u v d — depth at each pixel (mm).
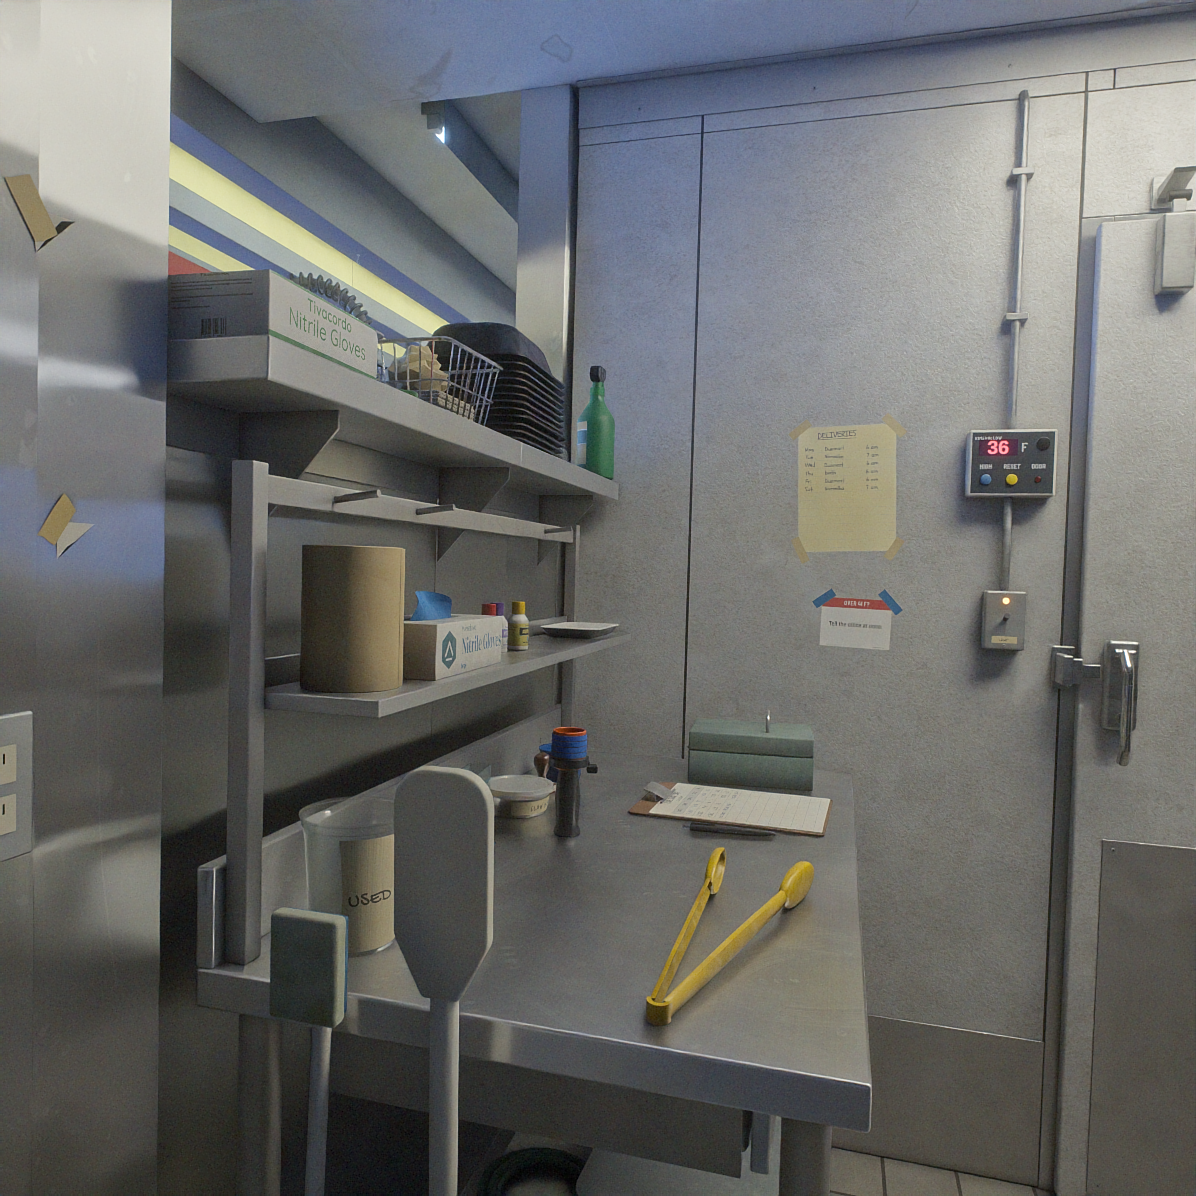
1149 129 1776
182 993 932
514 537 1835
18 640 686
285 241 3072
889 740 1938
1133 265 1750
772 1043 749
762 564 2004
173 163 2554
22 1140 706
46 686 712
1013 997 1882
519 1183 1535
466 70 2037
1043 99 1827
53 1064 732
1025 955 1874
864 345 1933
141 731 812
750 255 1995
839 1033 768
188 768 929
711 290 2021
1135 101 1782
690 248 2032
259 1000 840
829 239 1948
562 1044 758
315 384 871
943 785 1910
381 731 1323
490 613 1276
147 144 794
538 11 1814
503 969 873
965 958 1906
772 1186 1351
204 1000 857
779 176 1974
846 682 1960
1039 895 1863
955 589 1895
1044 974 1864
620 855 1233
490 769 1534
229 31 1912
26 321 683
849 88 1926
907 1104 1942
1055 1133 1864
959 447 1886
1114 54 1787
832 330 1951
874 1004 1959
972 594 1886
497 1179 1506
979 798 1891
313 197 2553
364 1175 1321
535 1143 1642
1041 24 1804
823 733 1976
